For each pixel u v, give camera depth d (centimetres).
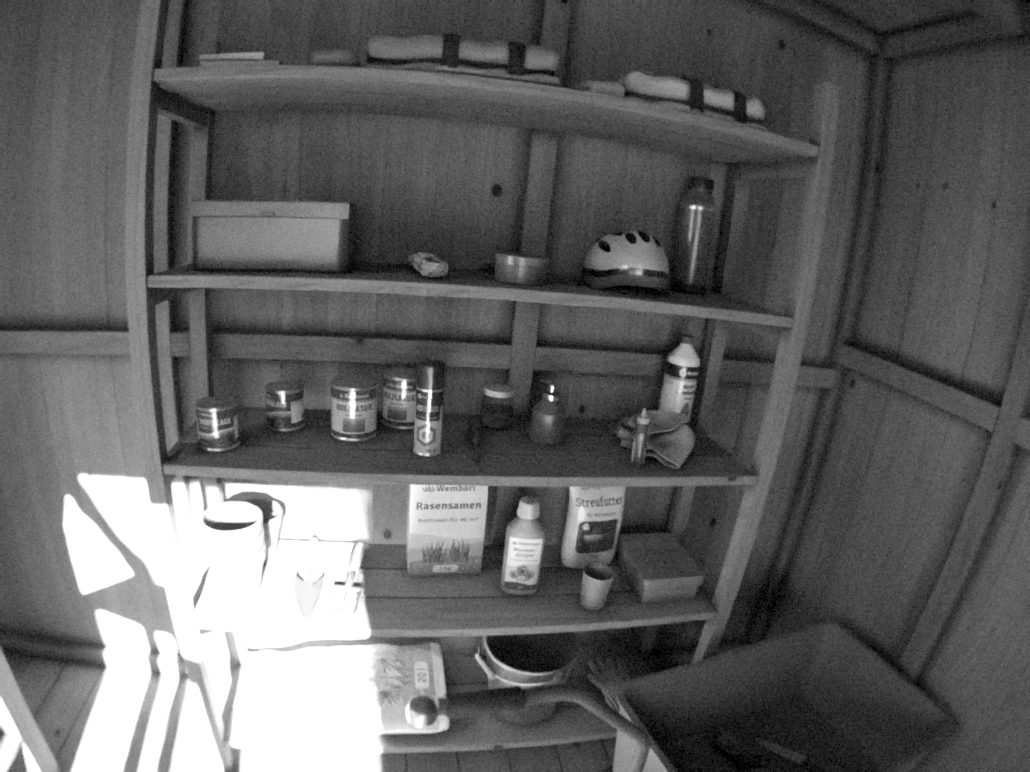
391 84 86.7
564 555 148.1
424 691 140.7
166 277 88.0
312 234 97.5
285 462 106.3
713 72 128.1
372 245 130.1
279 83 85.2
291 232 96.7
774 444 119.0
